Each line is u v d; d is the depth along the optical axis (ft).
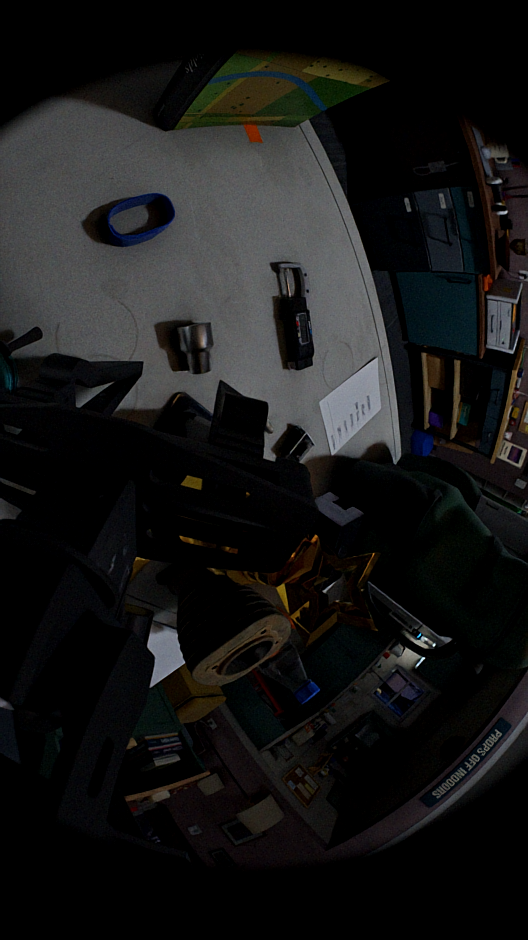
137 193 0.479
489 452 5.418
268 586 1.587
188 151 0.466
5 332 0.471
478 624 0.845
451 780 2.505
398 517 1.112
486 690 5.904
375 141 2.762
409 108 1.670
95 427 0.233
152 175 0.467
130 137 0.370
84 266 0.512
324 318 0.997
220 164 0.529
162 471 0.721
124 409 0.737
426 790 2.657
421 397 7.269
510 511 8.652
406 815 2.323
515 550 9.439
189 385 0.820
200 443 0.314
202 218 0.602
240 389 0.927
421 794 2.633
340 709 9.952
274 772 5.200
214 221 0.622
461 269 2.733
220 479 0.260
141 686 0.182
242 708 7.282
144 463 0.254
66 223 0.431
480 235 2.074
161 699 4.326
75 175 0.369
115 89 0.243
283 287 0.843
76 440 0.243
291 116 0.446
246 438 0.341
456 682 7.511
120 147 0.378
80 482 0.241
